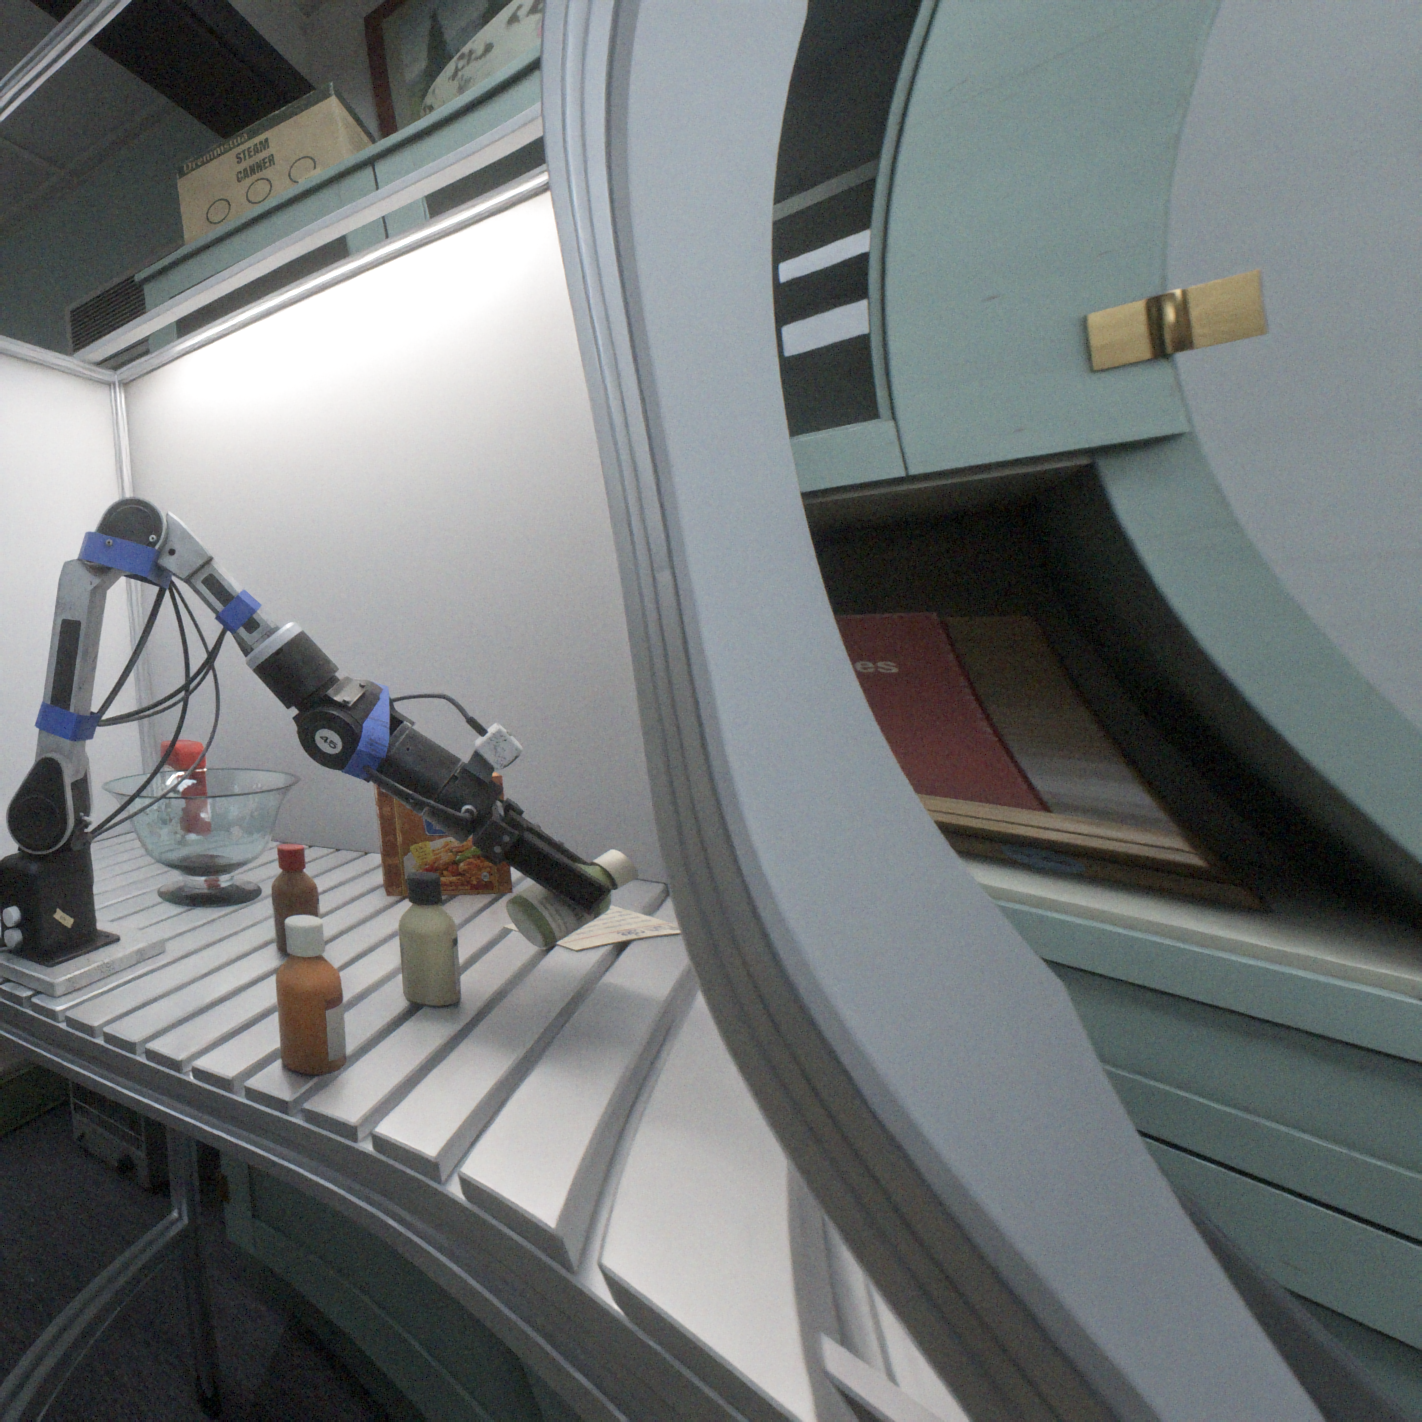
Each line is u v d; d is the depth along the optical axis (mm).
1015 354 762
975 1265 279
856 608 1056
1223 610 735
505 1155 372
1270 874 937
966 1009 412
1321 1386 626
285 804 1108
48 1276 1341
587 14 335
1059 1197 333
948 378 773
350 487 1039
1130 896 802
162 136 2021
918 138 807
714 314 463
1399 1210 733
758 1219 368
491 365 897
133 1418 1148
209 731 1214
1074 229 763
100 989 627
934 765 863
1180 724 903
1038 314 761
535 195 855
